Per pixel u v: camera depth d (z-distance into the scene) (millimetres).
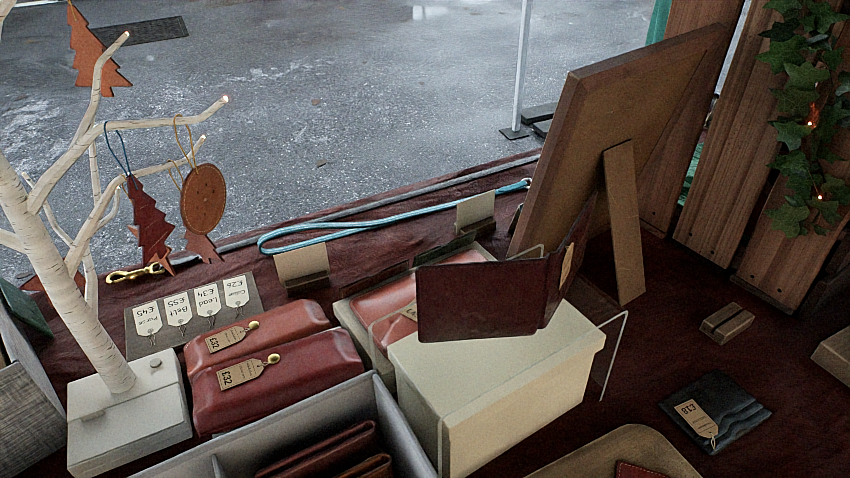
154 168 537
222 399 533
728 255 751
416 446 445
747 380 637
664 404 606
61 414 577
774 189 664
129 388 606
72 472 542
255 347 639
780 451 568
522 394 511
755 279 731
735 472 552
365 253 824
